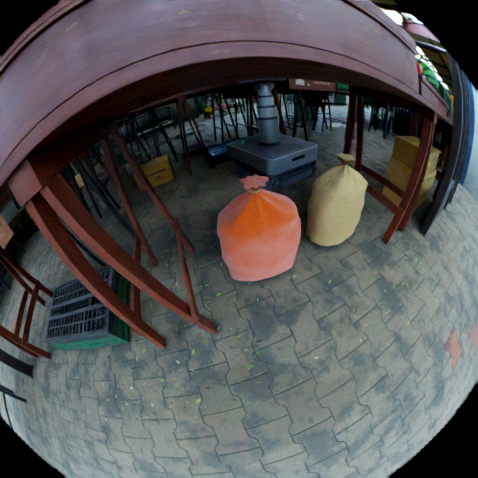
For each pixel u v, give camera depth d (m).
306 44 0.126
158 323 0.760
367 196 1.099
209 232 1.136
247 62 0.169
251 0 0.072
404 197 0.597
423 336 0.378
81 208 0.245
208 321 0.657
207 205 1.350
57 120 0.110
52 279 1.120
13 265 0.597
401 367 0.349
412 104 0.329
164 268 0.996
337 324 0.600
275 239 0.625
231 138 2.577
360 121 0.761
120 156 1.998
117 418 0.406
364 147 1.784
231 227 0.614
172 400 0.495
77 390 0.474
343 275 0.746
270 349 0.604
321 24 0.096
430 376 0.215
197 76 0.231
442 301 0.416
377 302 0.599
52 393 0.403
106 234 0.299
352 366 0.457
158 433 0.376
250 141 1.445
